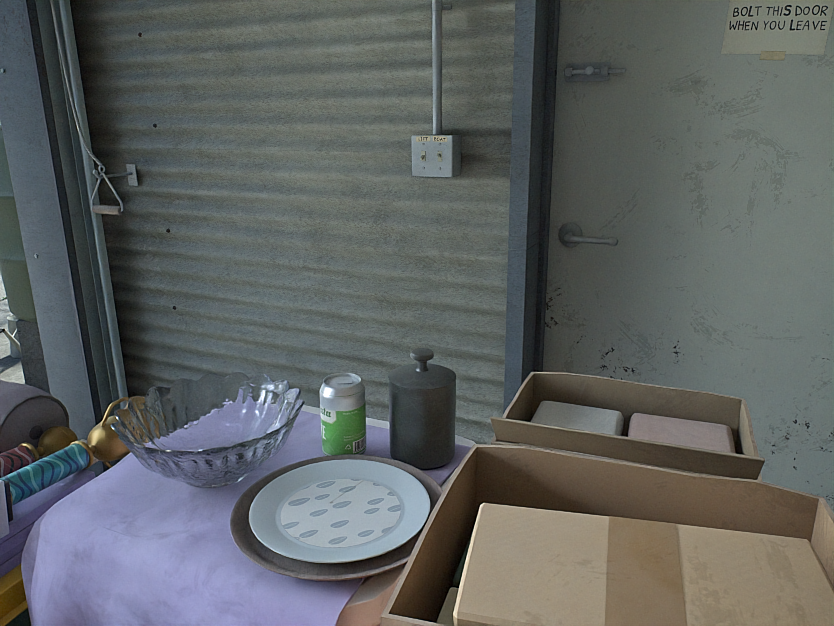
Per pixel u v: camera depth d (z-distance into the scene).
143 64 2.119
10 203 2.977
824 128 1.527
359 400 0.961
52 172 2.194
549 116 1.731
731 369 1.754
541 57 1.652
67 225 2.260
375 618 0.724
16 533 0.940
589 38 1.687
